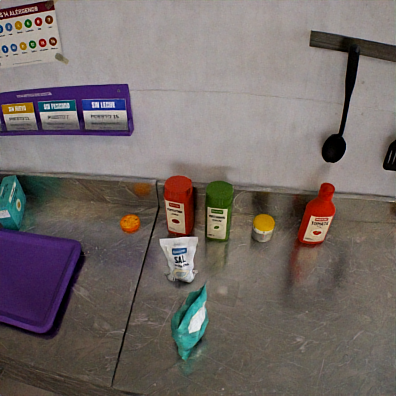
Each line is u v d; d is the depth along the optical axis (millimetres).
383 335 665
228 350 685
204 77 748
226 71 729
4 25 682
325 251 880
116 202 1047
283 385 609
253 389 609
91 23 677
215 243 921
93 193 1034
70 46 723
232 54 697
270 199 946
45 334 708
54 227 978
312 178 904
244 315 751
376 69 648
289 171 901
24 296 775
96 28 686
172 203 866
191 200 891
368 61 640
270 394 596
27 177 1029
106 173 1003
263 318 741
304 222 862
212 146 882
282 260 867
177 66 737
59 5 646
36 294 782
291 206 953
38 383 1068
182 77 755
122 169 983
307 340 686
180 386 622
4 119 877
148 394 608
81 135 914
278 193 926
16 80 802
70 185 1024
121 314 760
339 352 651
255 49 680
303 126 796
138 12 651
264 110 784
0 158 1023
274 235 934
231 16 634
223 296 794
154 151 920
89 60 748
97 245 924
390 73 645
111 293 806
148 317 755
